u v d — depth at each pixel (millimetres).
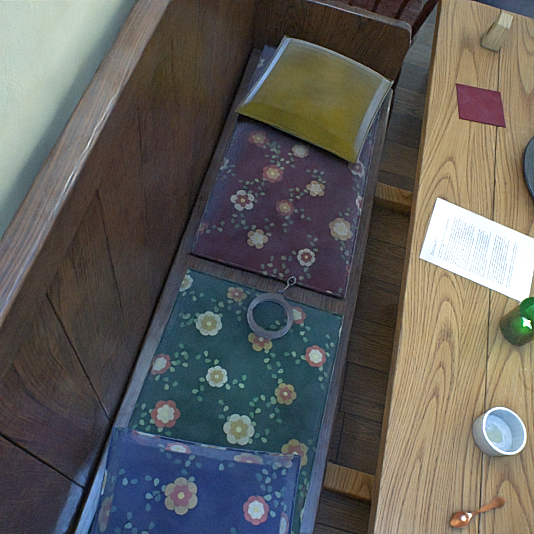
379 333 1840
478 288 1100
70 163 532
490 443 911
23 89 488
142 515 962
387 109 1713
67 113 597
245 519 977
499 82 1395
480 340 1046
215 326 1250
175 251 1384
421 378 994
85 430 939
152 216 981
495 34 1409
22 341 511
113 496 984
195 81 1014
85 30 580
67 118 601
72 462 910
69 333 686
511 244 1161
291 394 1204
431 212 1171
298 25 1648
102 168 596
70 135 547
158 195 980
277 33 1691
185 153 1126
